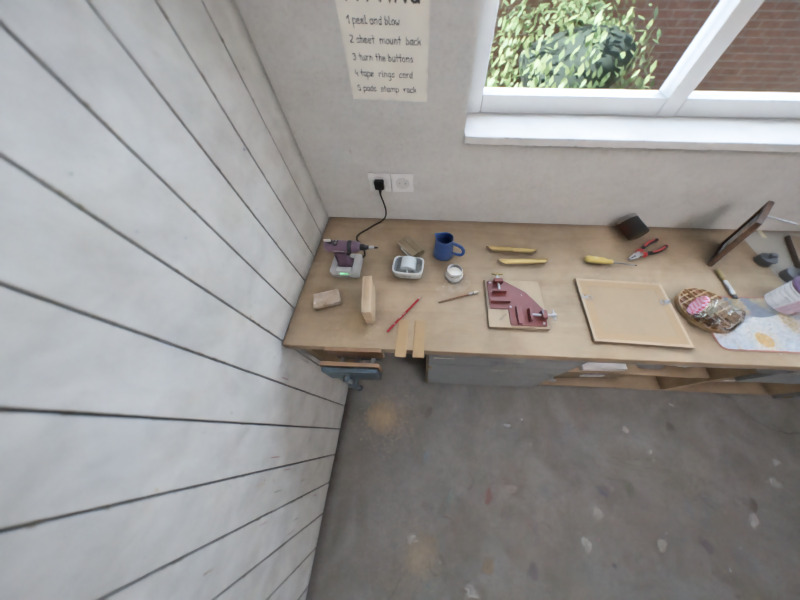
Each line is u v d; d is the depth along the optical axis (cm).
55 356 32.2
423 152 87.5
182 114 47.0
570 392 155.0
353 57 65.7
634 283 93.5
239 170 61.3
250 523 70.9
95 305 35.9
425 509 124.6
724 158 84.6
